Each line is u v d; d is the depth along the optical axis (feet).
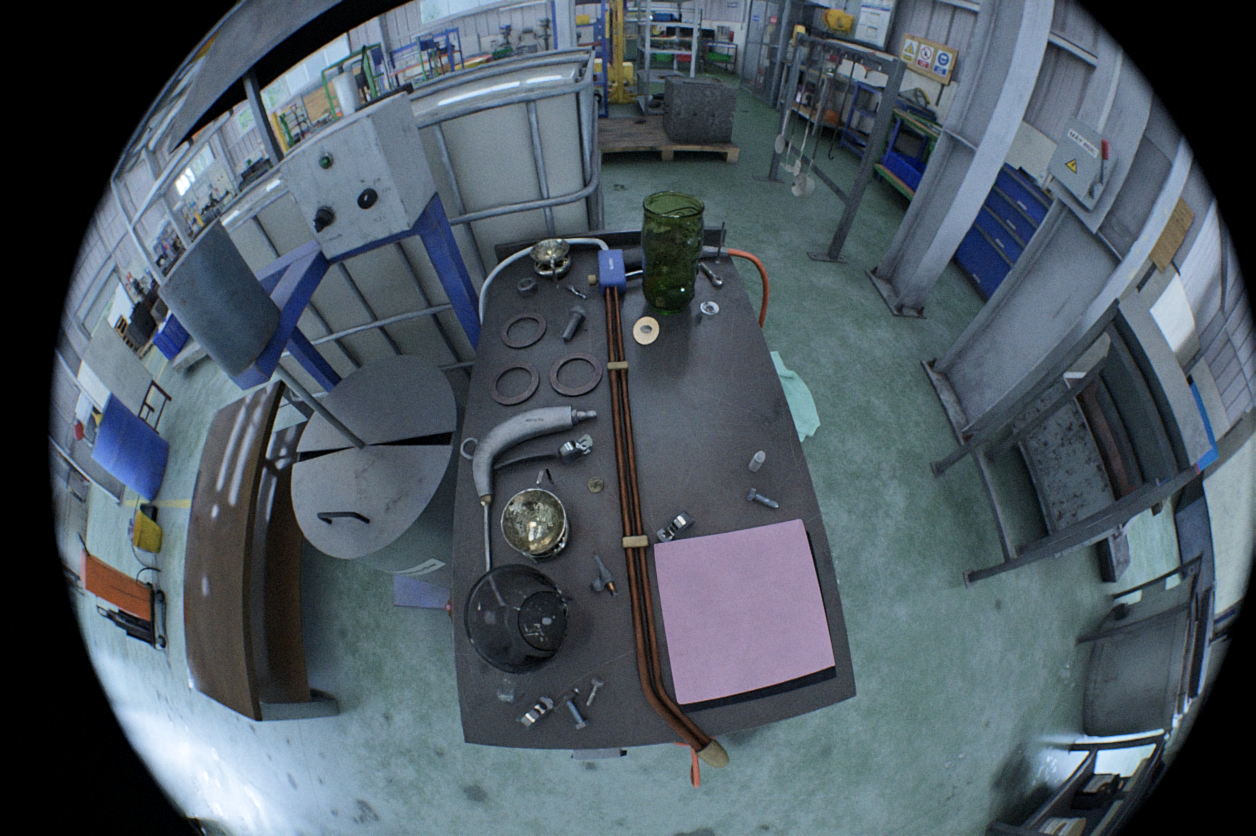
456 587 1.162
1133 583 2.991
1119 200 1.038
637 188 7.355
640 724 0.983
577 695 1.016
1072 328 2.294
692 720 0.992
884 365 5.113
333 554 1.558
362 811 1.925
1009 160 4.744
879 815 2.250
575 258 1.979
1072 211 1.845
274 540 3.000
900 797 2.332
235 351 0.806
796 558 1.244
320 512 1.527
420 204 1.254
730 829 2.373
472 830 2.165
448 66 13.236
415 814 2.123
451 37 16.460
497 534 1.262
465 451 1.408
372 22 10.440
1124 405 1.777
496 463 1.389
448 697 2.947
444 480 1.869
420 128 1.265
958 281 6.595
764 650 1.096
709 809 2.511
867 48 7.300
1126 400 1.686
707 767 2.758
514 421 1.389
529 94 1.284
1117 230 1.176
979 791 2.068
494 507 1.308
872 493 4.149
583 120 1.679
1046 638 3.004
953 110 2.794
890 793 2.388
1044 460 3.761
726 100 6.916
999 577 3.555
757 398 1.557
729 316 1.779
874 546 3.842
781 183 7.926
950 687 2.955
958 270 6.855
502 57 15.252
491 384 1.542
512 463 1.343
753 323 1.764
